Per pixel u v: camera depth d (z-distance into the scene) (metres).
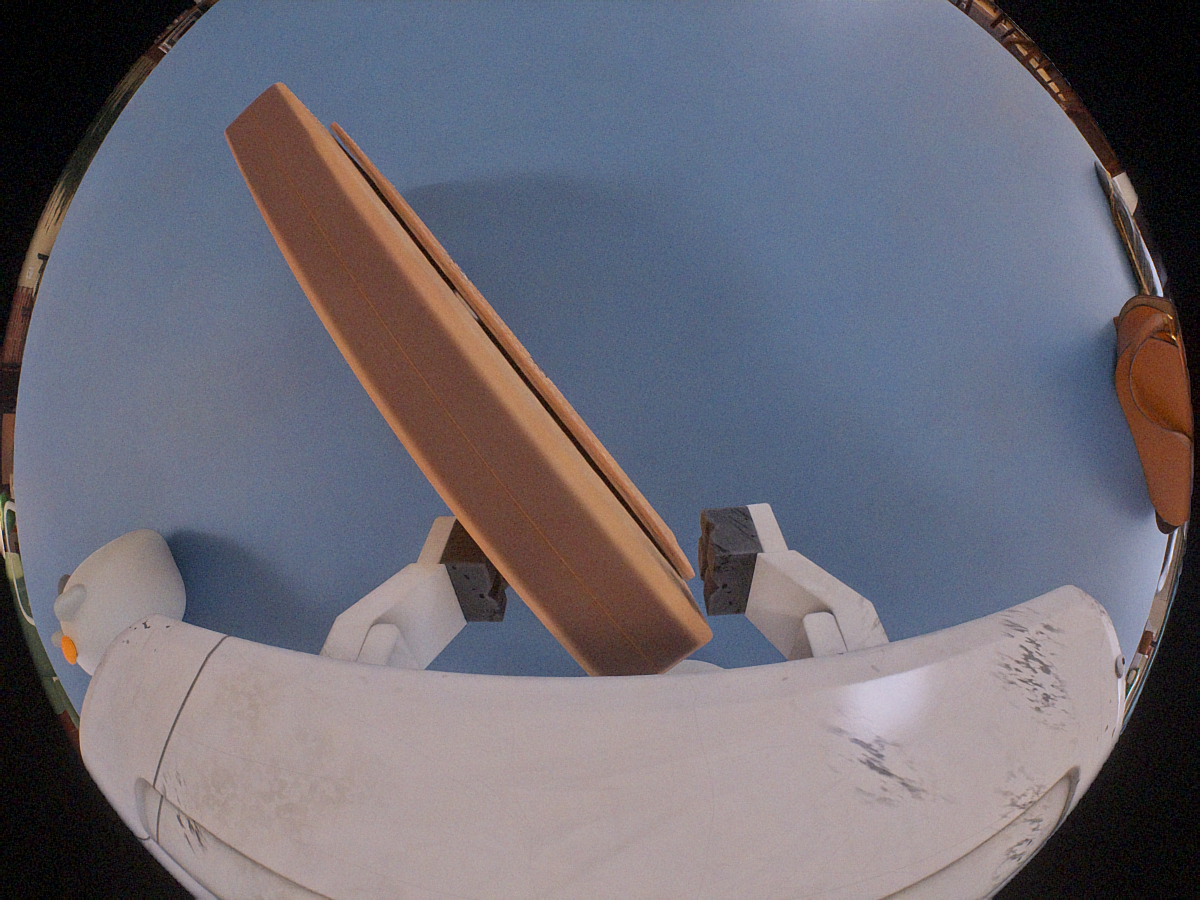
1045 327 0.178
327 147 0.088
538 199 0.185
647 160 0.184
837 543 0.184
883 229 0.181
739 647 0.186
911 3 0.173
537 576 0.085
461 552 0.093
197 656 0.056
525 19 0.184
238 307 0.190
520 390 0.095
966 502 0.182
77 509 0.199
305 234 0.086
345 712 0.052
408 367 0.086
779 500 0.185
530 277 0.186
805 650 0.068
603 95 0.184
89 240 0.197
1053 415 0.179
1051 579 0.180
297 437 0.190
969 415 0.181
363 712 0.052
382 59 0.186
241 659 0.057
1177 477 0.101
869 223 0.181
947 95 0.177
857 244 0.182
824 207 0.182
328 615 0.191
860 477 0.183
